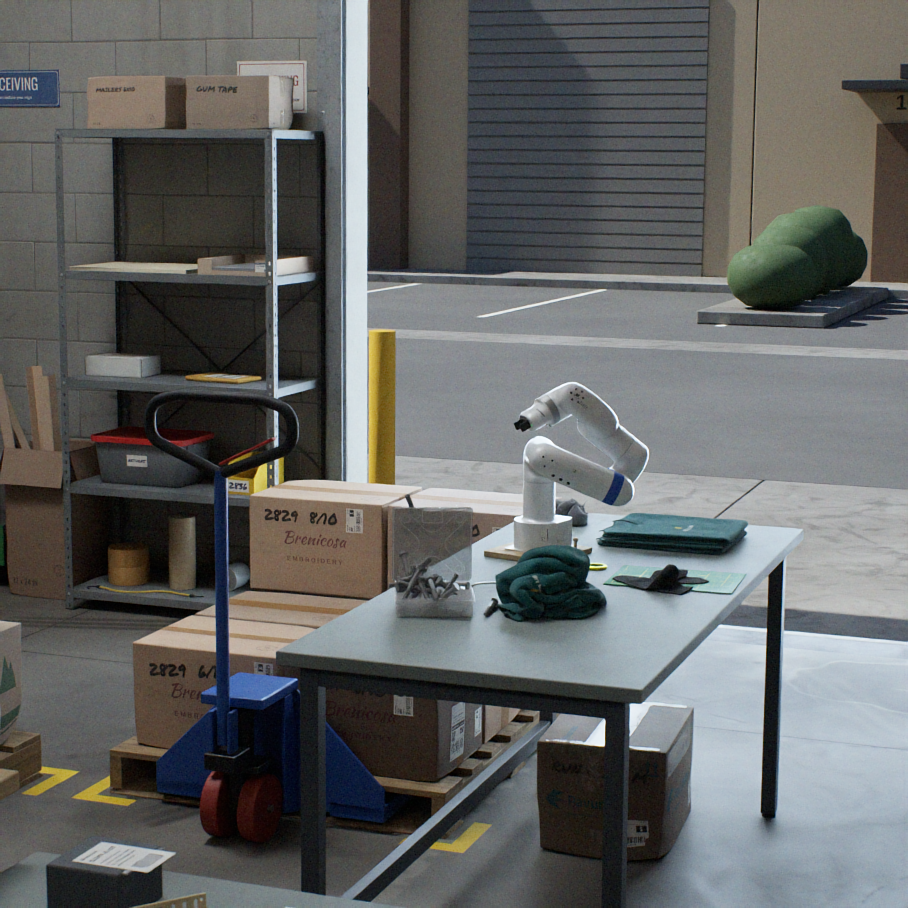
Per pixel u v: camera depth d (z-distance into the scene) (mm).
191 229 7675
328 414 7542
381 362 8116
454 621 4089
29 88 7835
